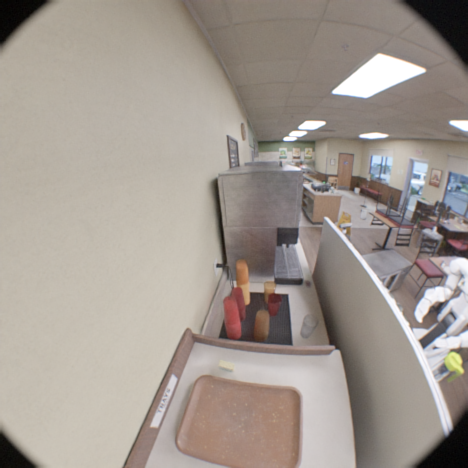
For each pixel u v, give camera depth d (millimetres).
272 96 2029
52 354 156
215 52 897
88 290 254
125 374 307
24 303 133
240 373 534
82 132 215
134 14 193
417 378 200
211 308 956
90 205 261
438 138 2004
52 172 177
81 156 226
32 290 149
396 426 173
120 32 193
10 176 111
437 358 570
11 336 100
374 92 1204
